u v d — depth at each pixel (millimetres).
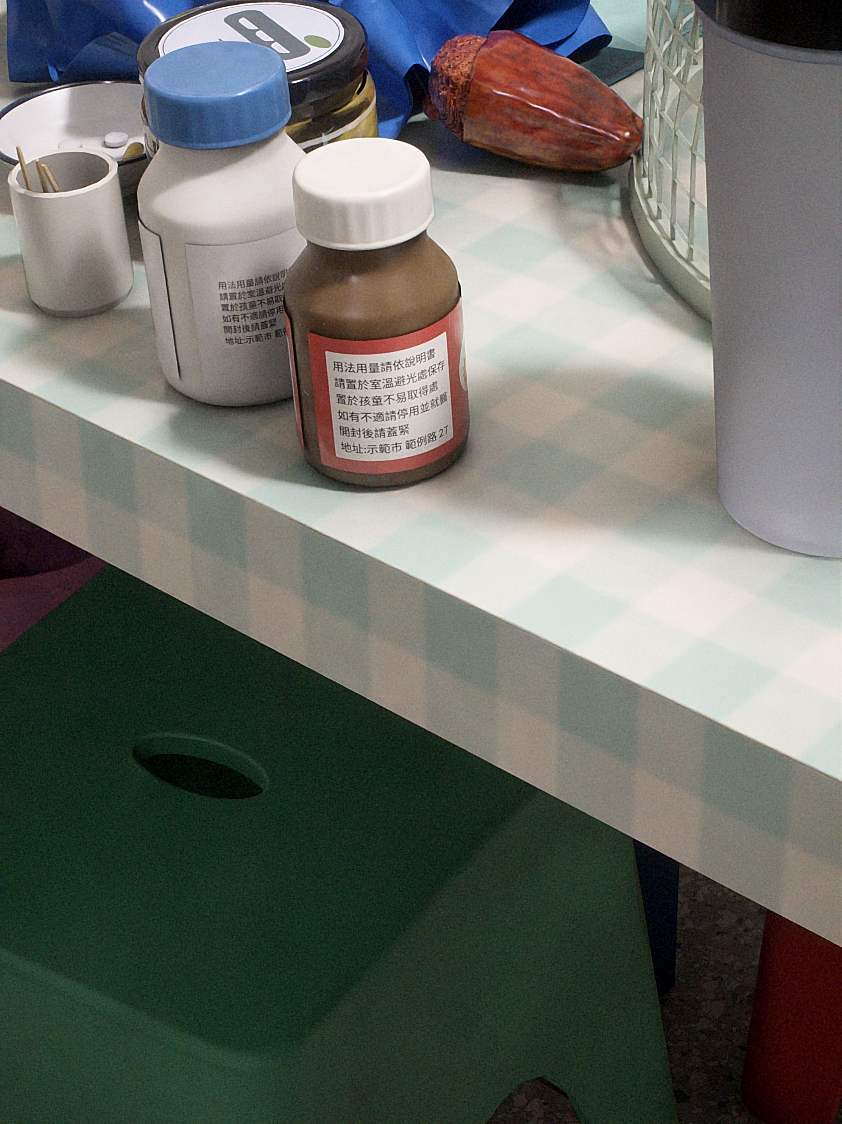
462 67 995
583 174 1005
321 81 916
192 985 1063
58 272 925
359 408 809
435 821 1138
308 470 842
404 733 1191
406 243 791
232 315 852
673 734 735
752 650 746
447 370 813
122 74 1055
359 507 822
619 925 1253
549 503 816
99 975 1072
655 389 869
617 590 775
